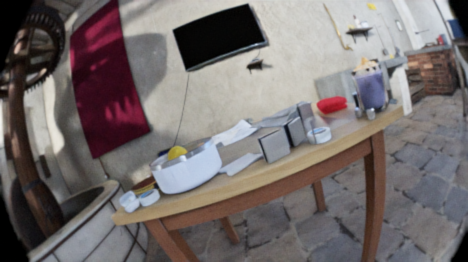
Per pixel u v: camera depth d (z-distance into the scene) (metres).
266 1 1.892
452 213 0.273
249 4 1.825
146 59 1.942
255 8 1.906
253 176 0.308
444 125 0.901
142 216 0.313
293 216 1.116
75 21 1.630
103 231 0.809
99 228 0.787
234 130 0.917
